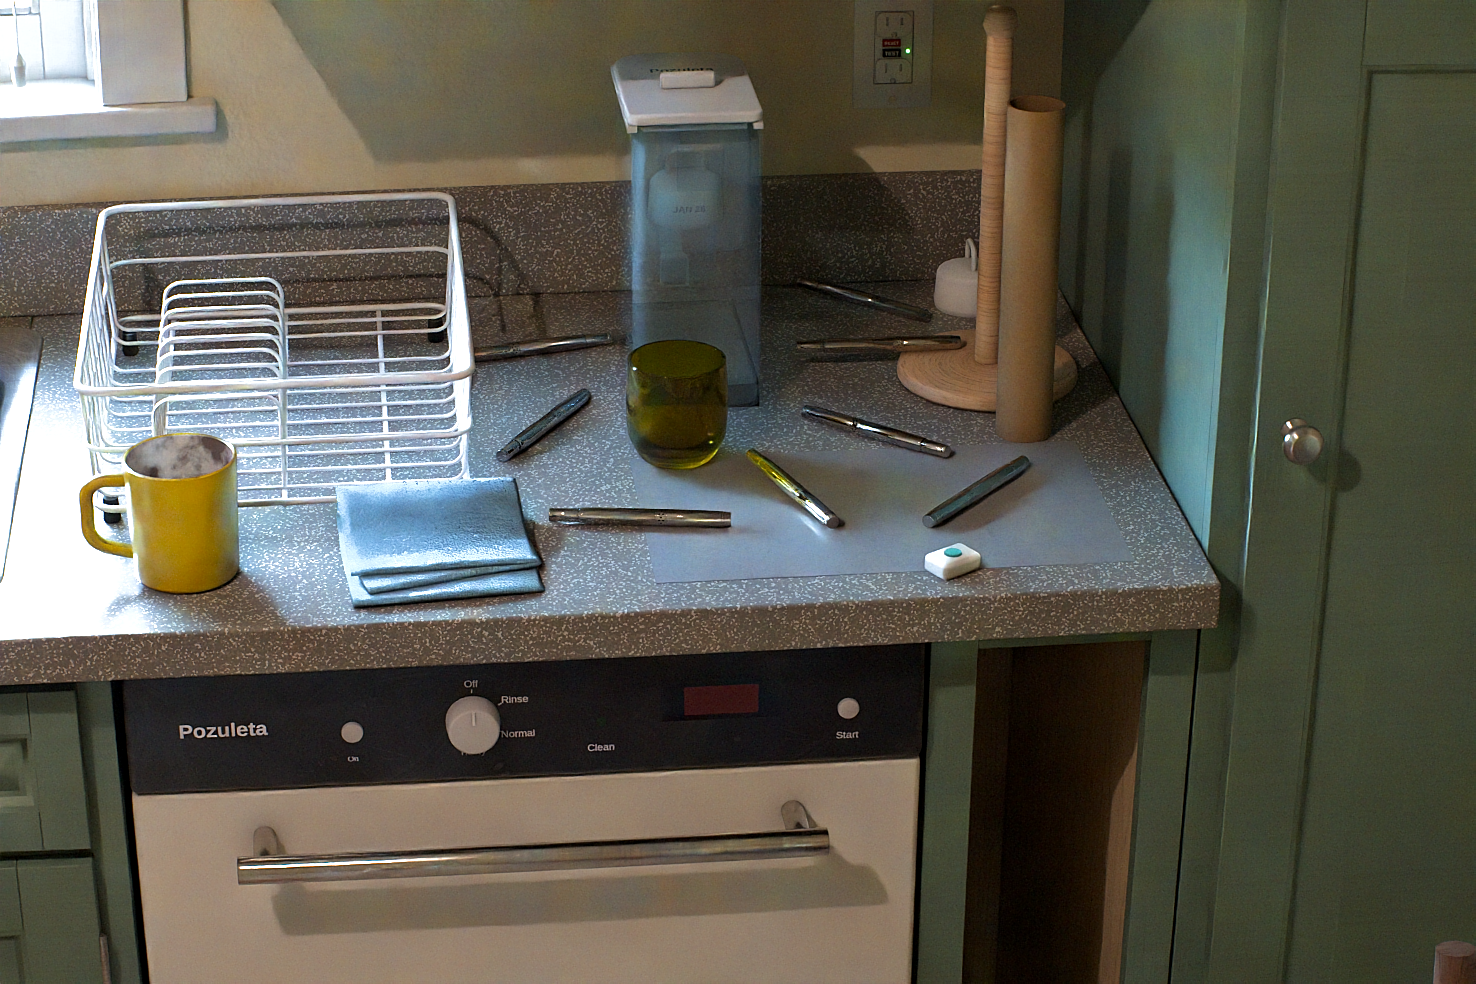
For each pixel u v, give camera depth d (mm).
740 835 2528
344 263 2954
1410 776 2632
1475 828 2662
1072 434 2731
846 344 2827
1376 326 2458
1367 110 2384
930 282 3025
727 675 2521
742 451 2695
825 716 2546
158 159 2912
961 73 2966
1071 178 2956
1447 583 2558
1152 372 2690
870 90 2958
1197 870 2668
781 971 2649
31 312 2938
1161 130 2618
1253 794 2620
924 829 2619
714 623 2456
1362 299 2450
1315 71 2358
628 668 2508
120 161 2908
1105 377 2836
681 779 2561
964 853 2634
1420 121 2386
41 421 2738
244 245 2935
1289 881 2662
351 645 2429
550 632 2443
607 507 2570
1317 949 2699
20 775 2492
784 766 2568
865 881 2621
